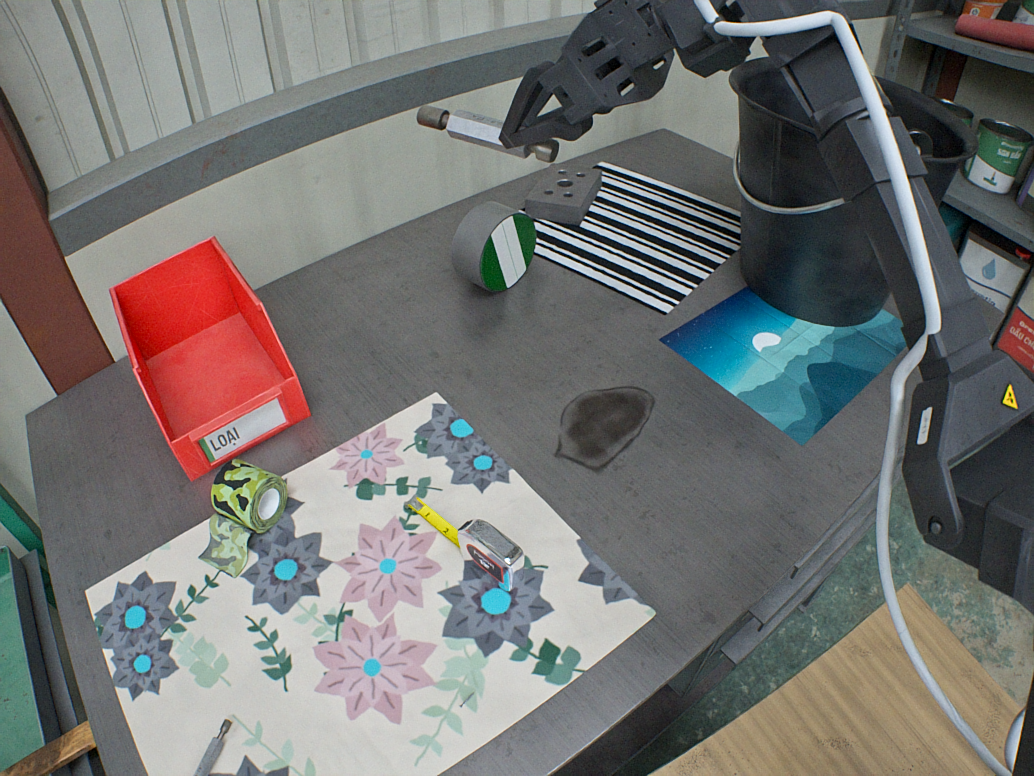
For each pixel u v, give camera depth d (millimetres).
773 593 753
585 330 772
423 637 516
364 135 846
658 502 600
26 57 575
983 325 269
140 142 734
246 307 741
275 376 735
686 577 544
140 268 746
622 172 1050
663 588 538
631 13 337
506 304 812
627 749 1043
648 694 474
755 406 676
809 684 546
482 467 636
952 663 536
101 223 676
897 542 1473
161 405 702
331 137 816
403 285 852
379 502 613
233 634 517
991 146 1527
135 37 643
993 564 228
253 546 581
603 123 1104
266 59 778
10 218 590
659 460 634
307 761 442
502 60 901
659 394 695
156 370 757
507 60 907
